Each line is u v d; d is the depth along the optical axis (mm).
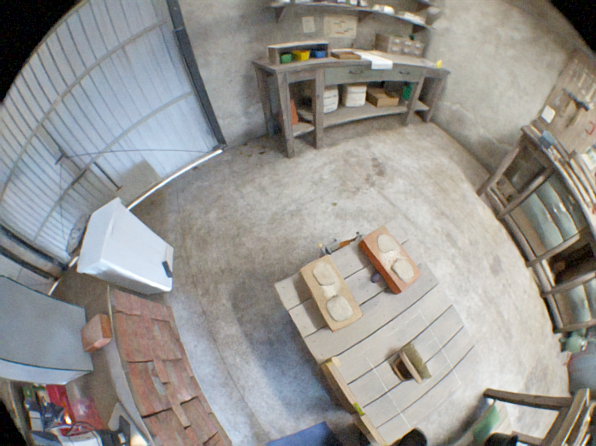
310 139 1712
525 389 688
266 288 1154
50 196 624
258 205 1399
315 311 667
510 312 997
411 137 1766
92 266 553
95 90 444
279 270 1198
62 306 366
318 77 1007
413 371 512
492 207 1398
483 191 1358
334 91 1349
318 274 644
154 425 405
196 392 825
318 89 1099
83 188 925
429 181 1493
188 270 1204
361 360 594
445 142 1778
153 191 1548
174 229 1344
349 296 622
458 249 1228
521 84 608
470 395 798
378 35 1074
